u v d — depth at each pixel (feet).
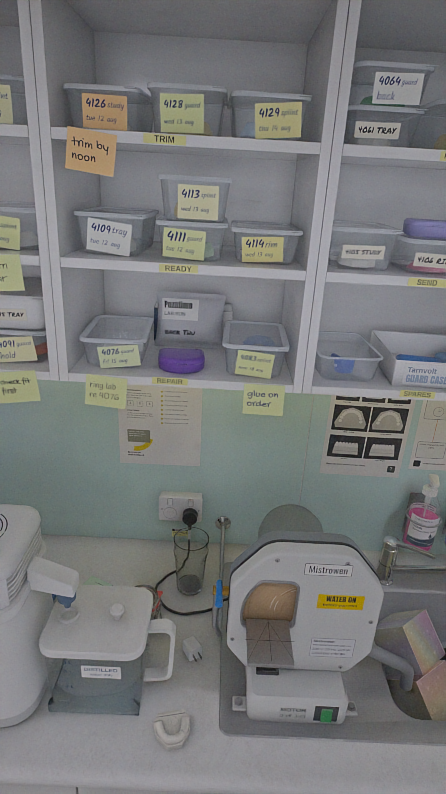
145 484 4.421
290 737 3.054
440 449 4.248
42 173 2.544
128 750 2.944
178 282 3.720
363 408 4.106
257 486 4.417
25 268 3.692
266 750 2.985
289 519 3.551
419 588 4.260
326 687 3.147
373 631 3.103
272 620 3.103
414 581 4.333
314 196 2.594
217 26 2.874
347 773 2.892
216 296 3.484
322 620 3.072
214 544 4.647
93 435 4.237
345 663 3.212
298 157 2.899
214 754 2.949
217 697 3.275
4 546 2.773
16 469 4.374
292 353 3.093
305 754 2.976
